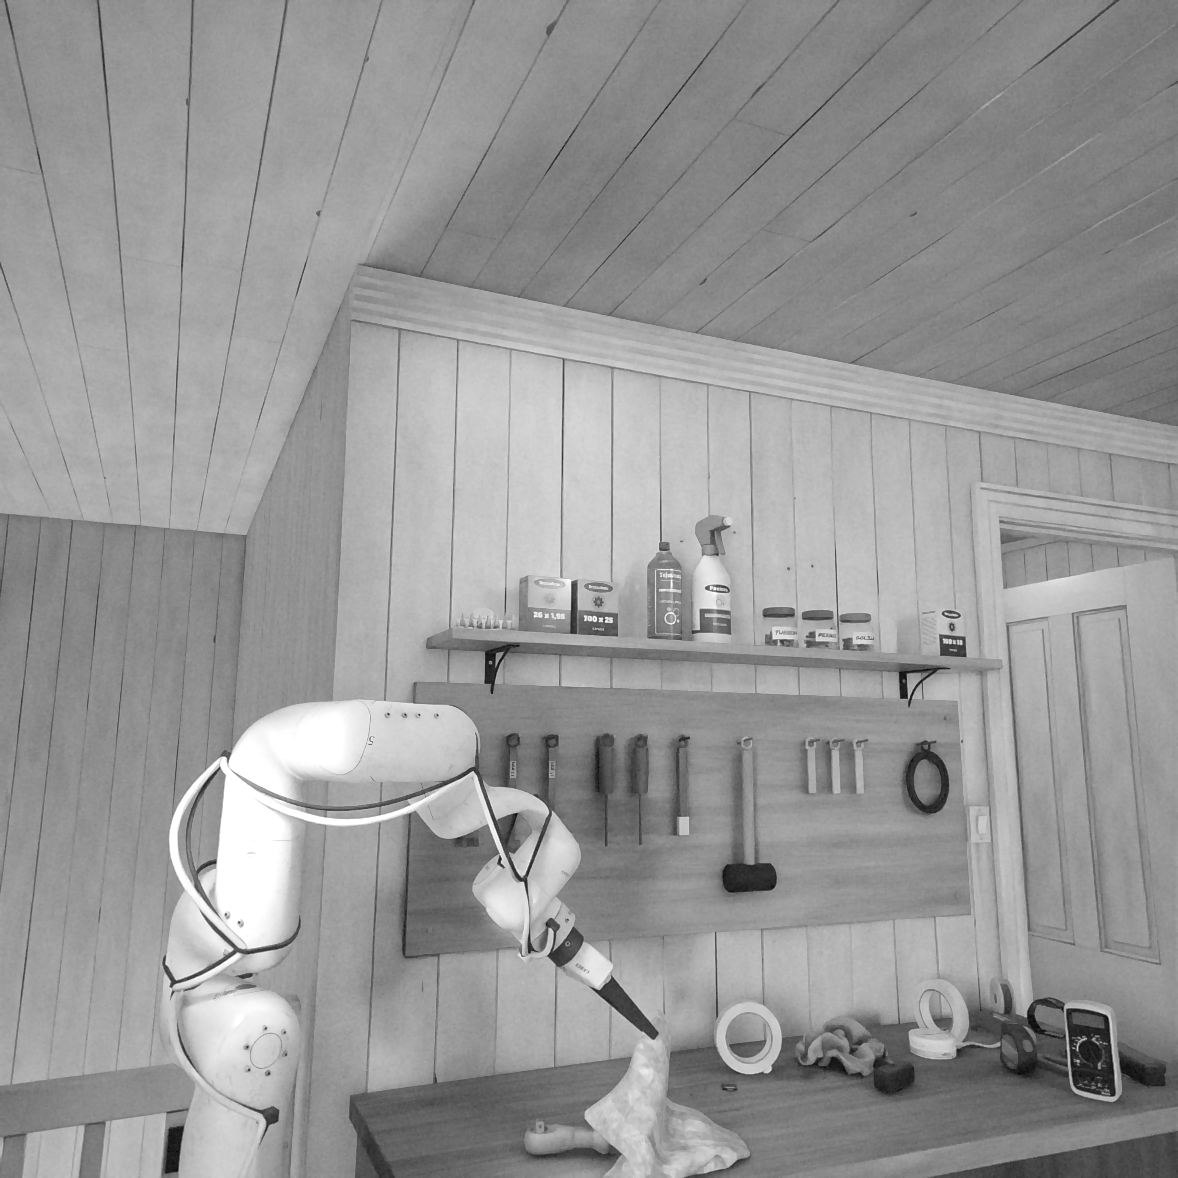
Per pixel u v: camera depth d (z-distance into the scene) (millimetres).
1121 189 1525
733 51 1227
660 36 1202
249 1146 929
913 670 2133
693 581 1888
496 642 1645
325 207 1577
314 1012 1593
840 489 2188
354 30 1198
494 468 1859
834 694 2099
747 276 1792
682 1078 1658
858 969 2019
